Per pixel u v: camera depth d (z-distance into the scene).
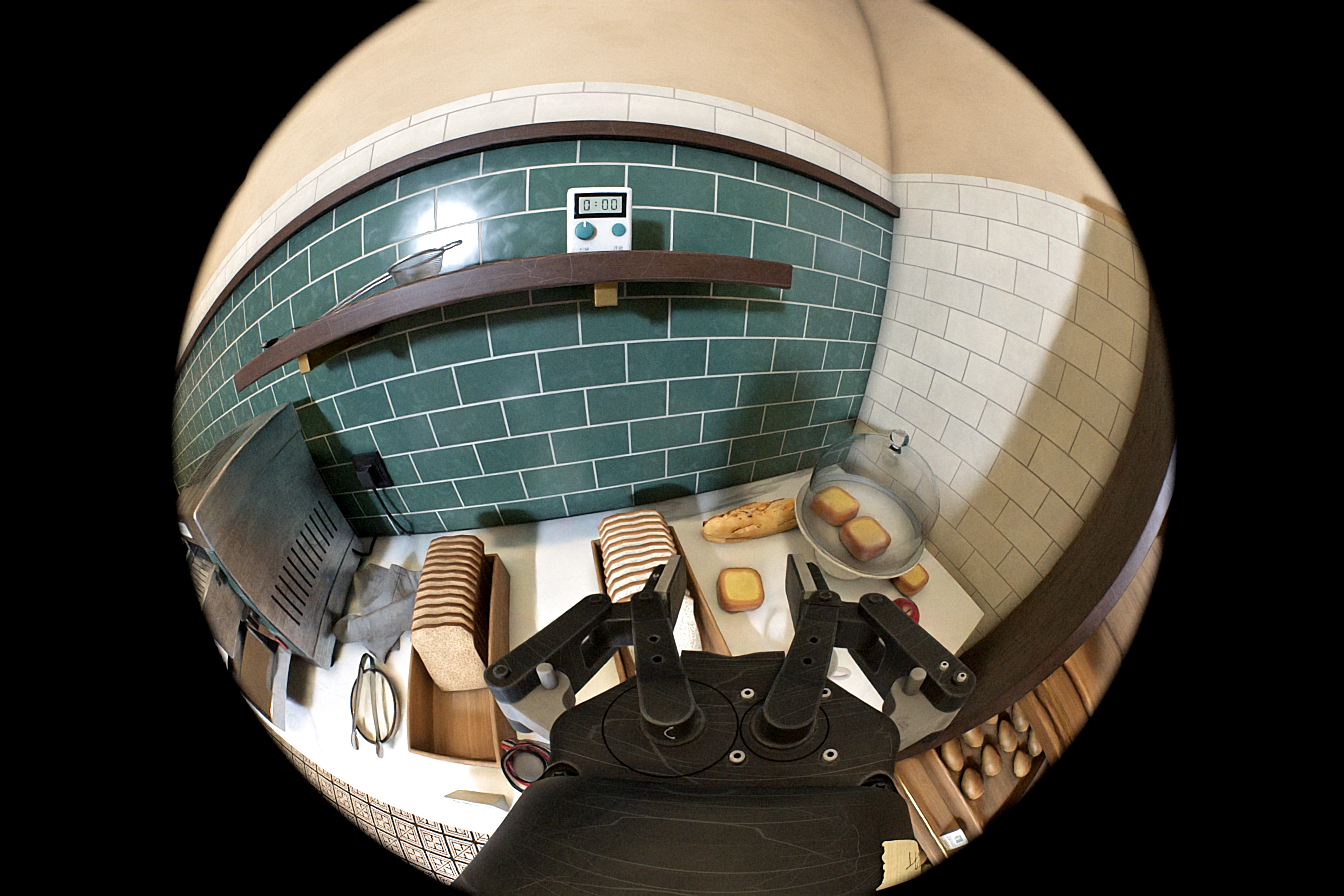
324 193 0.147
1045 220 0.140
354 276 0.266
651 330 0.502
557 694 0.063
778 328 0.573
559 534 0.597
